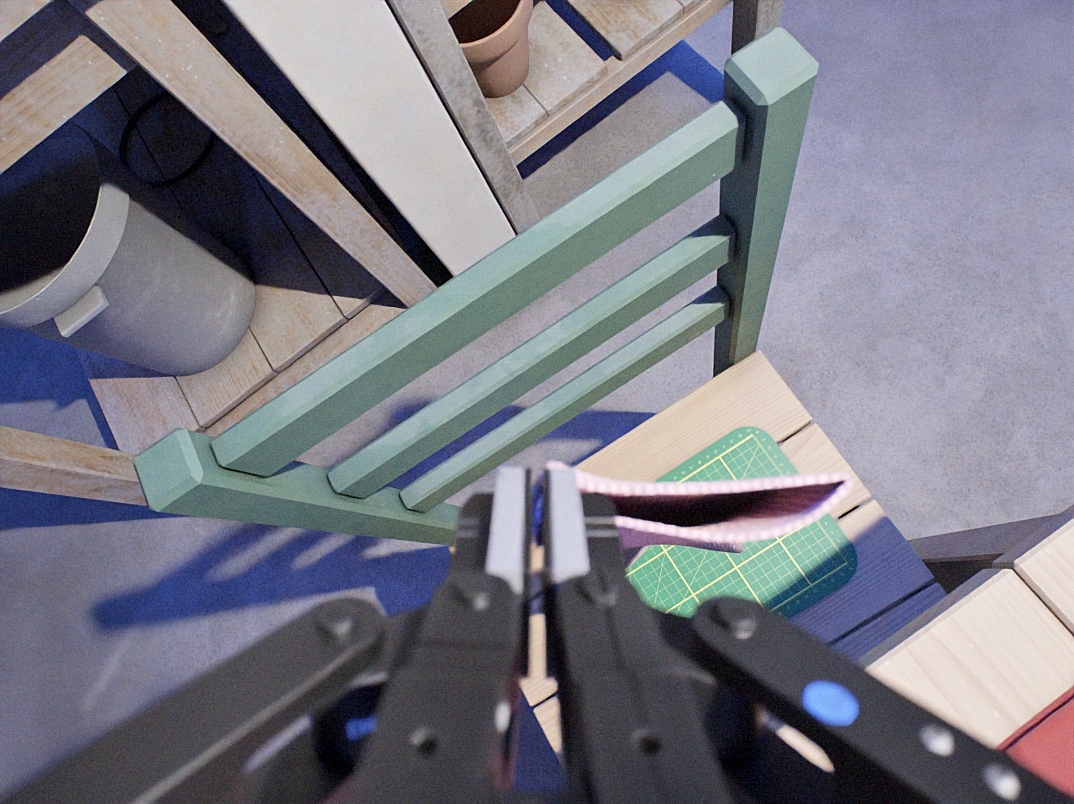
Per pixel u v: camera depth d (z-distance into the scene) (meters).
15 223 1.049
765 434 0.701
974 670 0.359
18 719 1.326
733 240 0.466
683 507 0.237
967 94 1.206
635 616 0.094
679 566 0.689
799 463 0.690
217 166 1.322
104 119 1.426
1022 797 0.069
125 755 0.073
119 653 1.312
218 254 1.133
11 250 1.051
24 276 1.068
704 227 0.460
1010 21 1.221
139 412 1.220
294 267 1.221
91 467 1.022
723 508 0.252
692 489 0.149
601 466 0.734
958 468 1.062
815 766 0.094
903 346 1.126
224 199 1.297
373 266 1.016
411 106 0.770
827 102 1.262
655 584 0.690
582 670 0.085
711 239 0.457
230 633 1.270
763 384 0.717
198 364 1.176
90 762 0.072
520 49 0.963
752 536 0.150
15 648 1.366
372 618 0.094
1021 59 1.200
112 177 0.906
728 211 0.454
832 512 0.671
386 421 1.305
